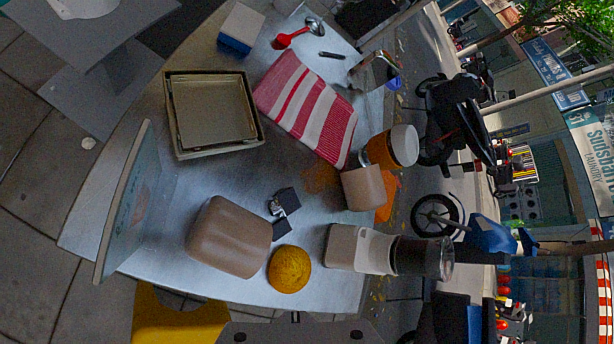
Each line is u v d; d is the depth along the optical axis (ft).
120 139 0.702
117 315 1.658
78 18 0.970
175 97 0.731
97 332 1.485
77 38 0.967
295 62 1.259
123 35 1.161
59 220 1.542
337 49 1.676
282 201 1.012
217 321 1.396
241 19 1.037
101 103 1.952
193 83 0.781
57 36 0.883
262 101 1.048
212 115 0.804
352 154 1.452
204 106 0.791
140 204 0.492
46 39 0.836
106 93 1.997
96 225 0.599
